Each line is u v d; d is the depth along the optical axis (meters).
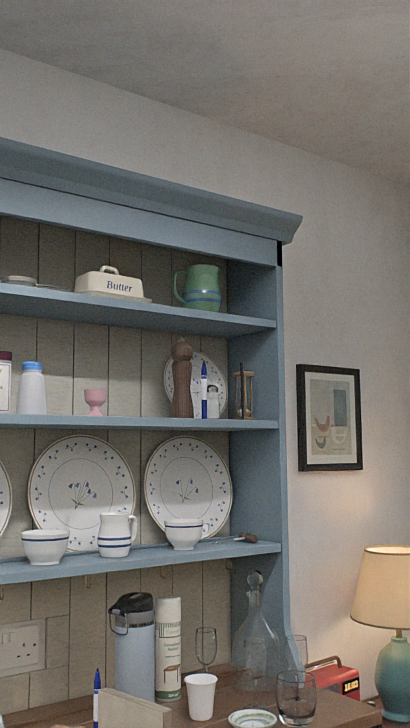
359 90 1.869
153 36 1.618
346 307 2.278
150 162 1.880
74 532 1.584
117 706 1.278
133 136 1.857
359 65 1.748
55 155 1.411
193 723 1.430
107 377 1.715
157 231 1.596
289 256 2.150
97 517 1.629
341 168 2.335
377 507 2.265
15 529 1.541
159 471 1.757
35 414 1.384
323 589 2.088
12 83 1.668
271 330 1.802
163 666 1.564
